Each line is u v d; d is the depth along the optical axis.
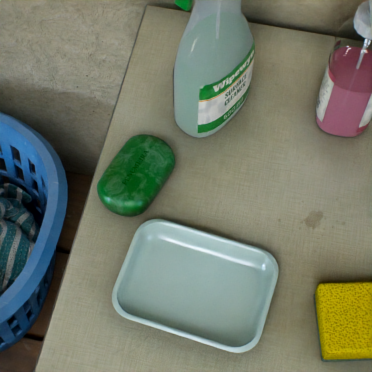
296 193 0.756
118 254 0.726
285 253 0.726
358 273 0.717
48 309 1.149
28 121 1.186
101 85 1.054
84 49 0.988
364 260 0.723
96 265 0.721
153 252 0.722
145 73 0.825
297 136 0.787
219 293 0.702
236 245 0.707
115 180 0.731
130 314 0.676
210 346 0.684
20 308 1.006
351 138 0.786
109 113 1.114
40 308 1.123
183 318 0.691
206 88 0.706
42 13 0.941
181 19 0.859
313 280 0.714
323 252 0.727
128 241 0.732
